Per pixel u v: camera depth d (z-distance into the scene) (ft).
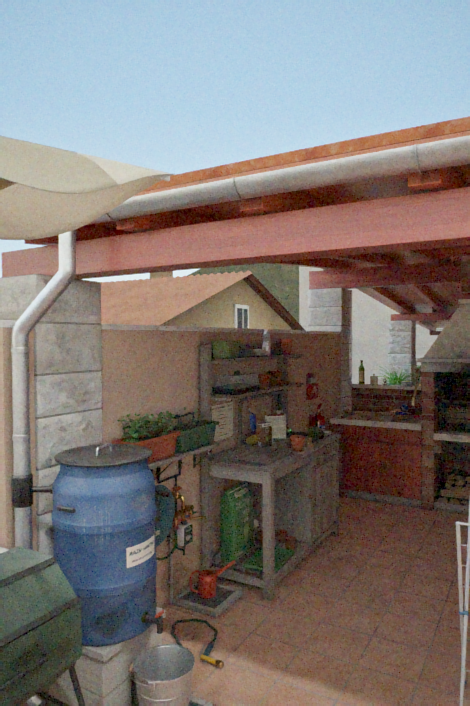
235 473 11.835
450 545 14.333
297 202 7.276
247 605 11.181
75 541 7.432
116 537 7.464
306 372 18.057
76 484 7.485
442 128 5.191
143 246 7.675
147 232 7.633
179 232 7.343
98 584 7.406
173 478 11.422
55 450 8.528
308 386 18.020
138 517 7.671
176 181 6.860
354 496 18.759
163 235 7.486
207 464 12.144
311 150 5.897
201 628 10.281
